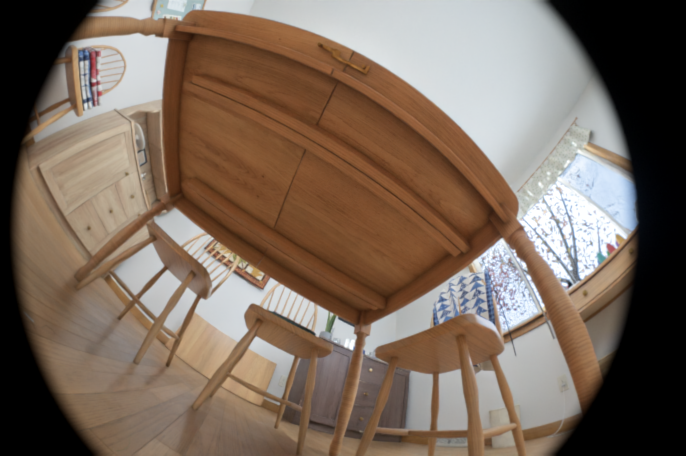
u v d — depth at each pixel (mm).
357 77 381
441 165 444
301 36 341
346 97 421
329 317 1943
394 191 485
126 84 726
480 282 685
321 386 1236
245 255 873
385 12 1044
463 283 796
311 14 1214
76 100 286
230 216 758
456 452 496
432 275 634
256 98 444
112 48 392
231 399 839
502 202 422
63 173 399
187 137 635
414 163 470
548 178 1013
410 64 1317
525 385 575
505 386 298
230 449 220
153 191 1712
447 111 1465
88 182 623
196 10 291
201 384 739
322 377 1293
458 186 458
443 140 404
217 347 1344
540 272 231
